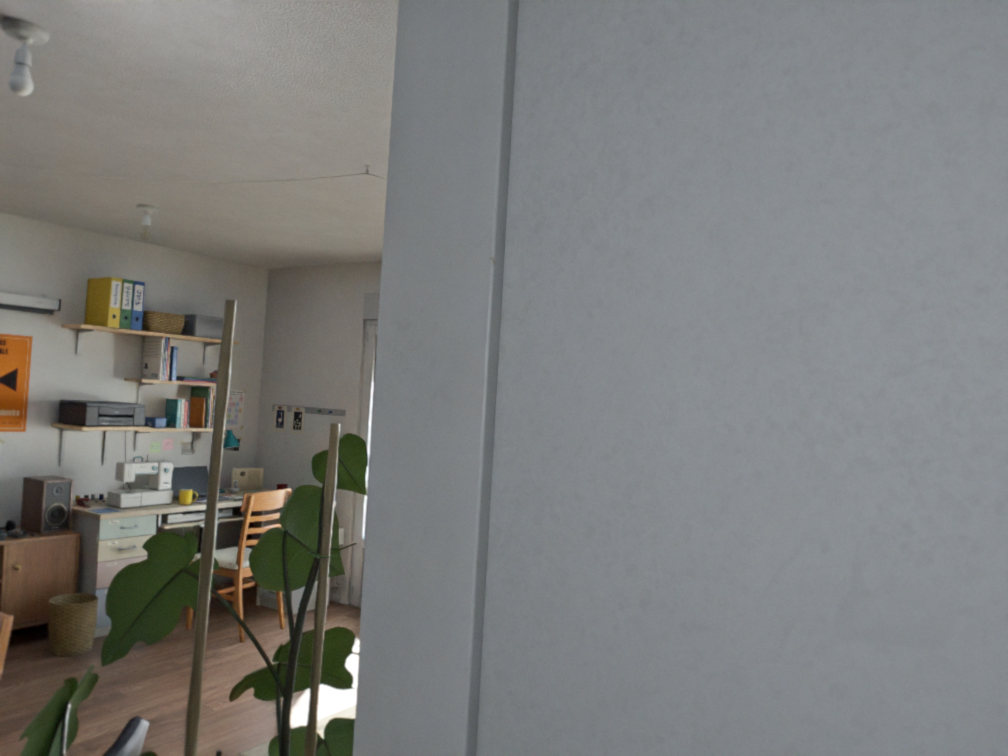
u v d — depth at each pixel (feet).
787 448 1.088
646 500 1.198
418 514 1.390
